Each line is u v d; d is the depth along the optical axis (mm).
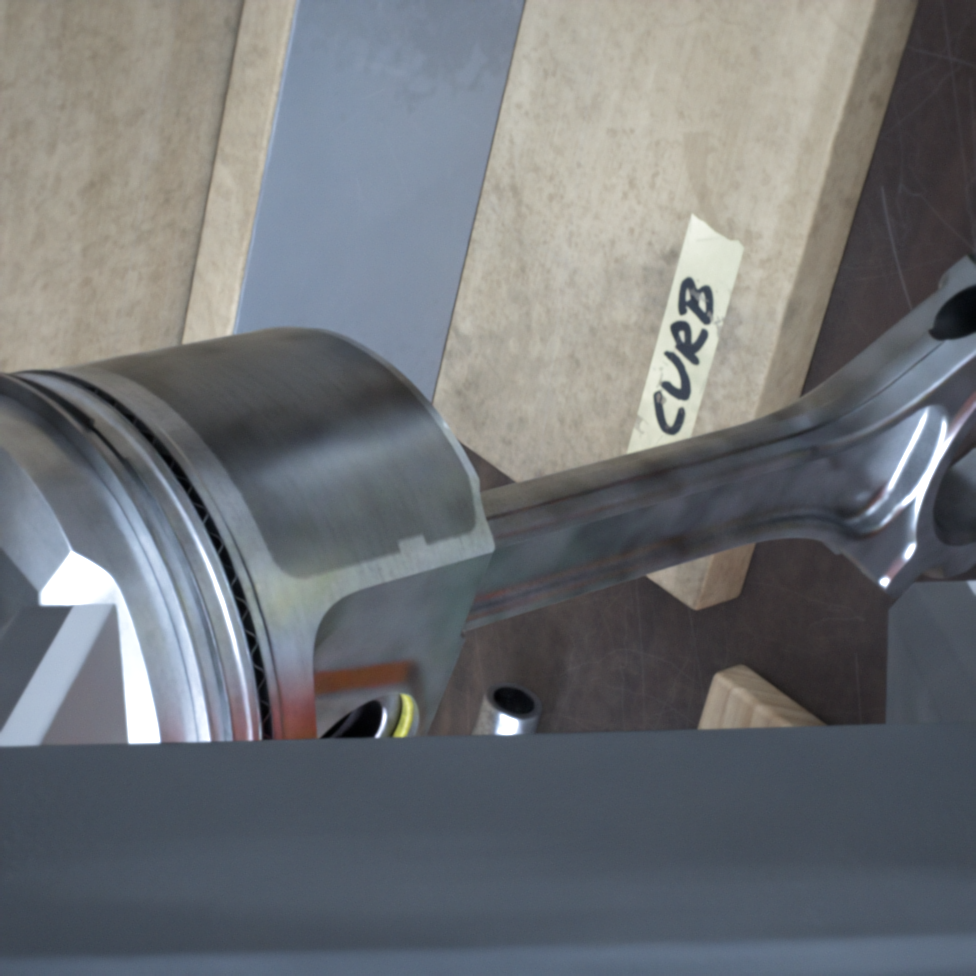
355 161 652
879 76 602
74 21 599
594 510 461
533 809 129
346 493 384
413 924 119
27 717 174
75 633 193
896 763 133
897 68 605
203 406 384
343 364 406
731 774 132
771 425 499
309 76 627
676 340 648
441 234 687
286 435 386
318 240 657
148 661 353
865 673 646
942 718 175
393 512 387
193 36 625
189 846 127
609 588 707
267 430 385
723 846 125
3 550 361
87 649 189
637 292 655
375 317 685
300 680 370
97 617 197
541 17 662
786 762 133
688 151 634
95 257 639
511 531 447
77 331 646
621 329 661
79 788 133
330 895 122
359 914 120
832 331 635
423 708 412
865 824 127
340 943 118
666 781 132
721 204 630
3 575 364
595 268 664
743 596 672
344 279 670
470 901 121
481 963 117
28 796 132
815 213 611
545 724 735
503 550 454
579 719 724
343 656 387
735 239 628
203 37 628
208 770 134
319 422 391
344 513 382
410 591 388
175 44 623
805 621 658
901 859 123
